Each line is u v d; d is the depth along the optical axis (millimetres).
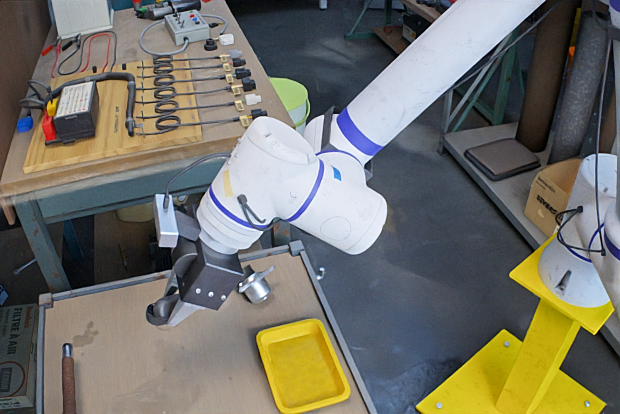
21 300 1580
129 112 1089
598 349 1713
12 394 1244
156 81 1212
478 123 2867
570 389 1581
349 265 2043
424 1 2709
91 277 1975
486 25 717
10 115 1095
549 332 1254
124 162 1025
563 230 1097
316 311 1093
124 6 1818
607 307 1100
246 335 1044
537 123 2374
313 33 3851
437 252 2097
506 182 2285
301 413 912
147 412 902
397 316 1853
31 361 1352
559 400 1553
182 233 766
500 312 1859
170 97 1166
